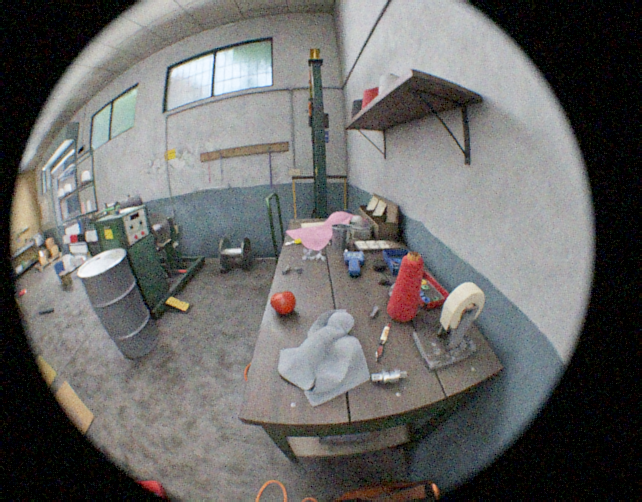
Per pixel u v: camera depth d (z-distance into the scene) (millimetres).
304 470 498
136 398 710
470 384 230
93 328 1151
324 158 1252
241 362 1195
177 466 376
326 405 273
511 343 233
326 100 2004
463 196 463
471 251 441
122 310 972
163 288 1684
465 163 422
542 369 107
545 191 162
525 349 182
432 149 589
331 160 2272
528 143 177
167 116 2013
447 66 336
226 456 537
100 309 848
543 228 180
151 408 689
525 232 235
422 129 624
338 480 424
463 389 228
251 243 2664
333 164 2288
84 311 1326
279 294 503
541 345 137
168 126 2083
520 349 197
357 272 664
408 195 850
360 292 588
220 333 1446
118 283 961
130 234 1277
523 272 239
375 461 499
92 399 486
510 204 277
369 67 989
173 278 2221
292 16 1476
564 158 87
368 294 575
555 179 127
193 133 2144
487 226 369
